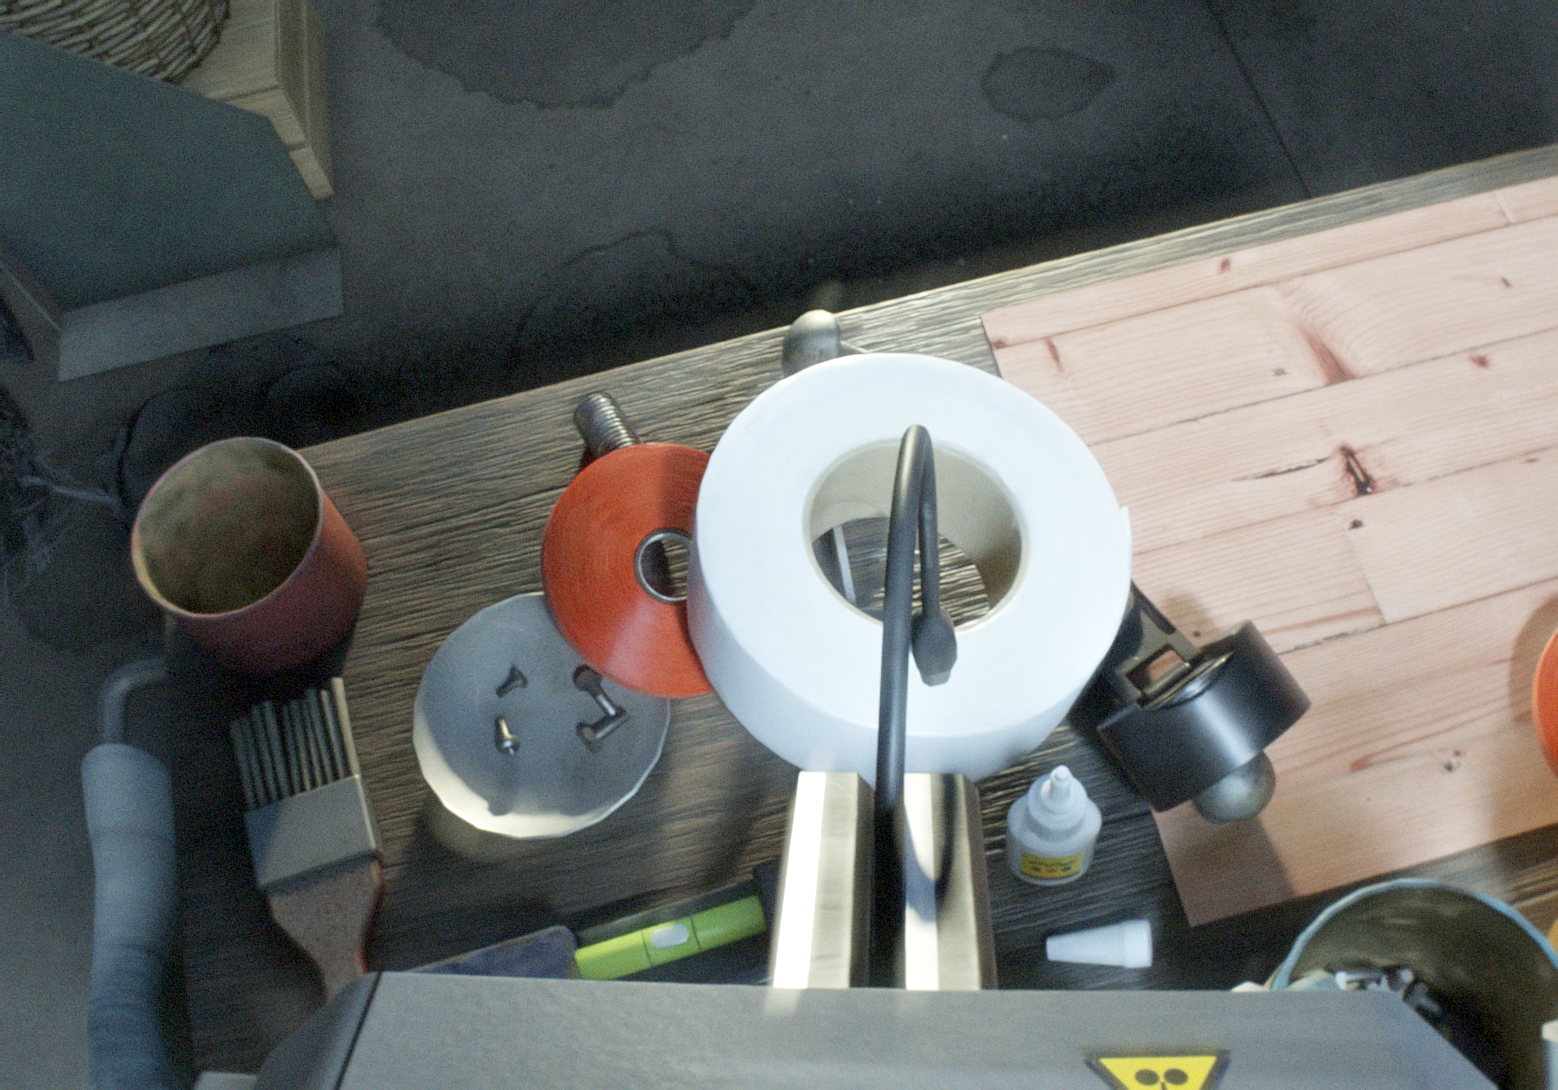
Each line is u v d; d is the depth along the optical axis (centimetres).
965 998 13.9
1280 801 60.4
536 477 71.2
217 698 68.1
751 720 58.9
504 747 64.2
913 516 20.5
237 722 66.2
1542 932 57.0
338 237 183.2
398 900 63.1
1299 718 55.7
